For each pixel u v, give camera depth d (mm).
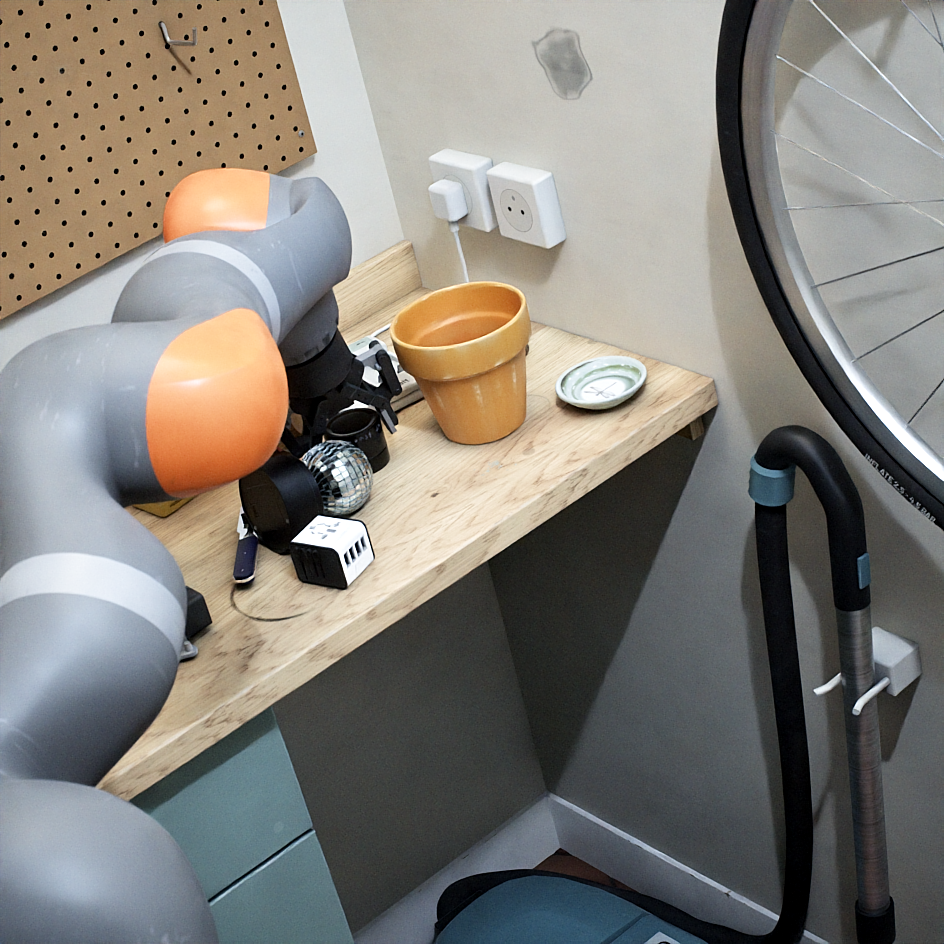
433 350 2037
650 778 2644
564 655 2660
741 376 2097
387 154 2403
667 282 2116
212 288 1621
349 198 2397
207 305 1589
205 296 1608
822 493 1975
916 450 1820
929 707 2119
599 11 1985
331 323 1954
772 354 2042
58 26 2065
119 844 1233
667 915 2714
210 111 2213
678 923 2697
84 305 2202
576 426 2107
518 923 2504
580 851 2884
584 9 2001
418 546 1976
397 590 1921
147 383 1476
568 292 2260
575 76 2061
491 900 2558
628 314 2195
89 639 1342
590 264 2203
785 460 2001
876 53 1731
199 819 1875
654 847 2727
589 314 2250
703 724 2481
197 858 1885
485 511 2004
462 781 2771
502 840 2844
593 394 2139
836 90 1791
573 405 2146
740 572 2267
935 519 1823
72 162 2119
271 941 1972
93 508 1418
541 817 2884
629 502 2370
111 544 1390
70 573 1367
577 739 2744
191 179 1867
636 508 2365
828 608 2174
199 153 2219
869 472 2014
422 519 2017
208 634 1924
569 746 2771
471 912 2547
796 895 2429
